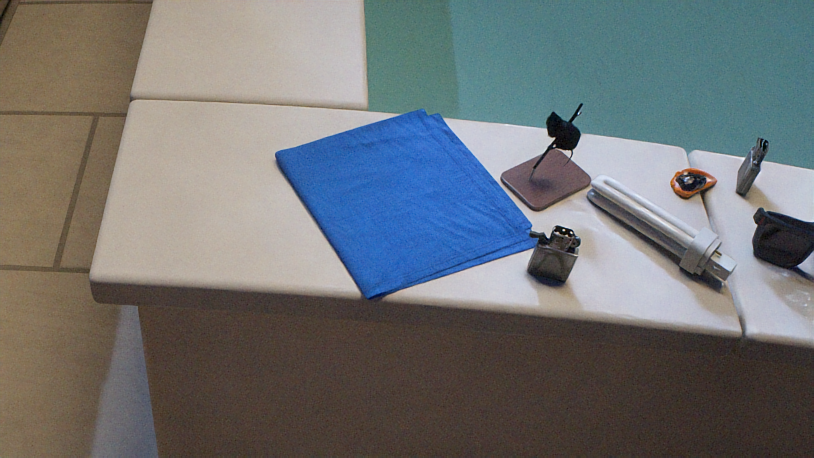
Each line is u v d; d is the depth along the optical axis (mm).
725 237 715
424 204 737
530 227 722
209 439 998
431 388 849
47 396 1286
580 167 754
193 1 917
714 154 769
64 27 1758
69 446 1242
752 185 747
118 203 760
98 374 1300
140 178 774
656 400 810
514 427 892
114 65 1677
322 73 841
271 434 970
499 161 767
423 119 789
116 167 785
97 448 1238
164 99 838
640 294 684
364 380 852
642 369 770
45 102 1630
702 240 667
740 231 717
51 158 1545
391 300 696
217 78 843
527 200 734
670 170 758
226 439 993
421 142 777
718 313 671
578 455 925
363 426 930
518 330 703
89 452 1235
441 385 842
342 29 879
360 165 764
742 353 681
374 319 718
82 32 1744
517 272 700
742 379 757
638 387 796
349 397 883
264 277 708
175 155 787
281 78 839
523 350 773
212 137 797
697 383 775
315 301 708
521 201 741
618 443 891
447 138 780
